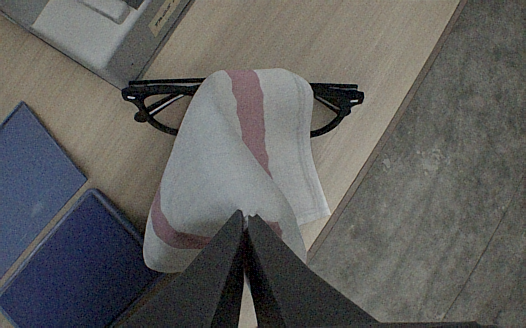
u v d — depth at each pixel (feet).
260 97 0.725
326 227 0.879
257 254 0.318
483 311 3.951
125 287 0.812
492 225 4.000
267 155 0.841
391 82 0.904
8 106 0.856
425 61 0.912
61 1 0.645
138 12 0.656
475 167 4.018
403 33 0.912
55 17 0.644
